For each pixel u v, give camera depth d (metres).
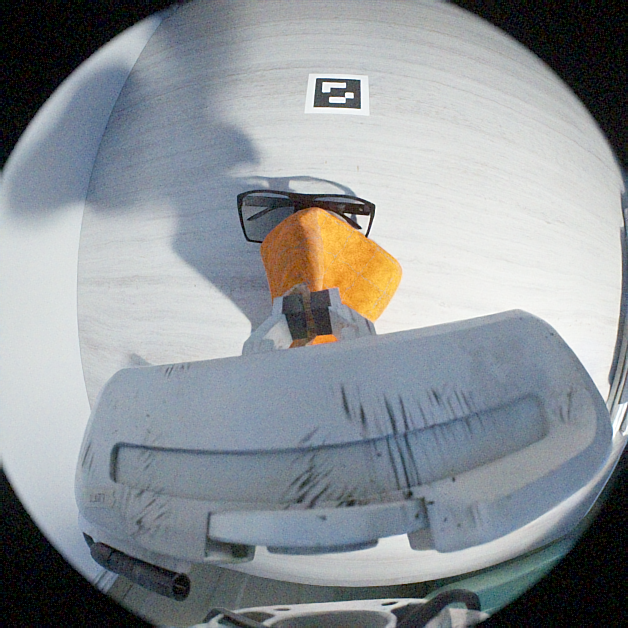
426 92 0.237
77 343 0.329
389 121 0.250
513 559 0.361
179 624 0.298
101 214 0.300
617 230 0.217
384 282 0.254
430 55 0.222
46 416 0.240
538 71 0.188
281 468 0.060
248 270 0.290
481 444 0.053
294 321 0.124
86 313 0.324
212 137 0.272
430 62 0.225
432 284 0.273
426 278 0.273
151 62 0.254
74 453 0.286
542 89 0.198
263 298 0.292
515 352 0.069
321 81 0.248
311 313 0.132
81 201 0.291
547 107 0.205
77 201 0.282
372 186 0.265
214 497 0.055
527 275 0.258
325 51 0.238
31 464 0.181
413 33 0.215
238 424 0.070
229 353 0.305
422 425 0.060
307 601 0.478
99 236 0.304
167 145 0.277
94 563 0.219
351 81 0.245
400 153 0.256
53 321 0.272
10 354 0.181
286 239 0.194
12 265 0.177
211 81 0.258
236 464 0.062
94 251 0.308
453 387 0.066
